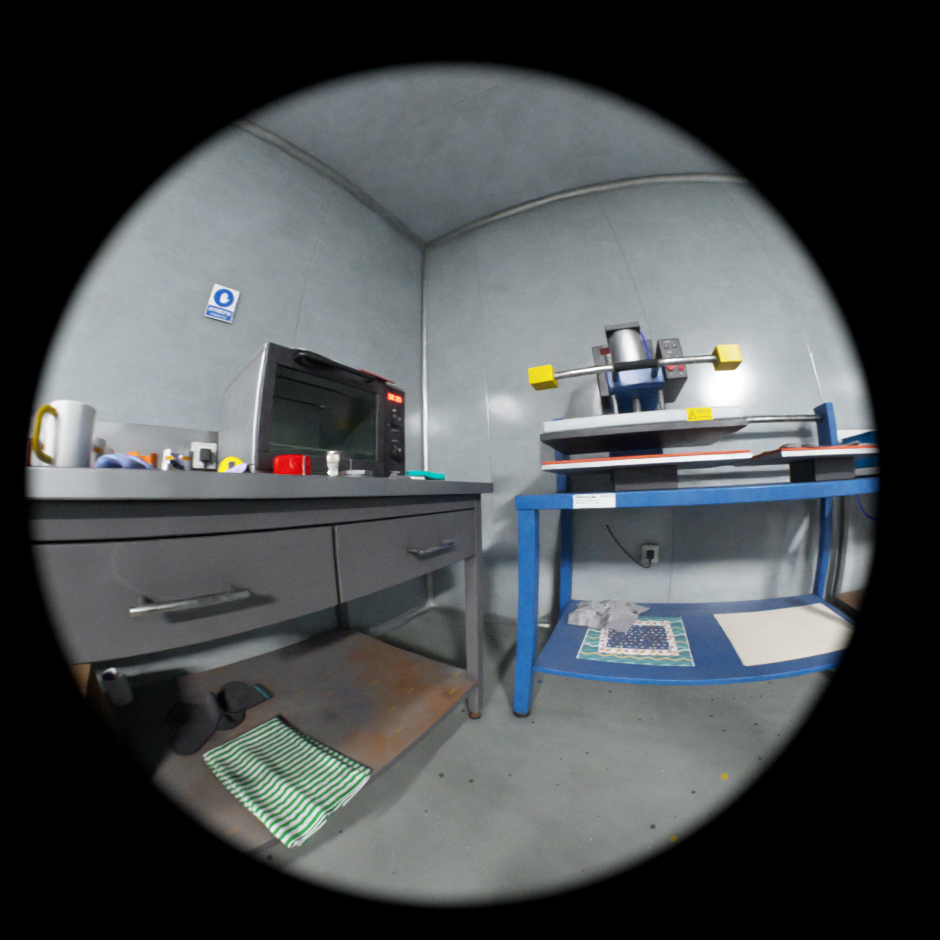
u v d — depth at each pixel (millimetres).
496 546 1635
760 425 876
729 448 978
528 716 770
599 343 1317
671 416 620
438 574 1846
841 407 556
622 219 1146
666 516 1155
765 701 429
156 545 204
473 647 793
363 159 1019
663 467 714
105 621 135
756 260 726
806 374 681
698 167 678
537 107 641
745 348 883
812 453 377
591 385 1353
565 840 280
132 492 170
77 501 127
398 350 1717
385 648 994
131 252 397
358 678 779
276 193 847
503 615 1598
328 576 402
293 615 343
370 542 479
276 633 980
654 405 865
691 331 1042
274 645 960
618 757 501
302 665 811
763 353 825
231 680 630
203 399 788
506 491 1608
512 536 1584
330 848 257
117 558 162
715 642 646
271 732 456
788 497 405
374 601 1470
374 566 483
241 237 780
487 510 1669
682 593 1085
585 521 1374
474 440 1719
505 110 693
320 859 219
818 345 599
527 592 788
